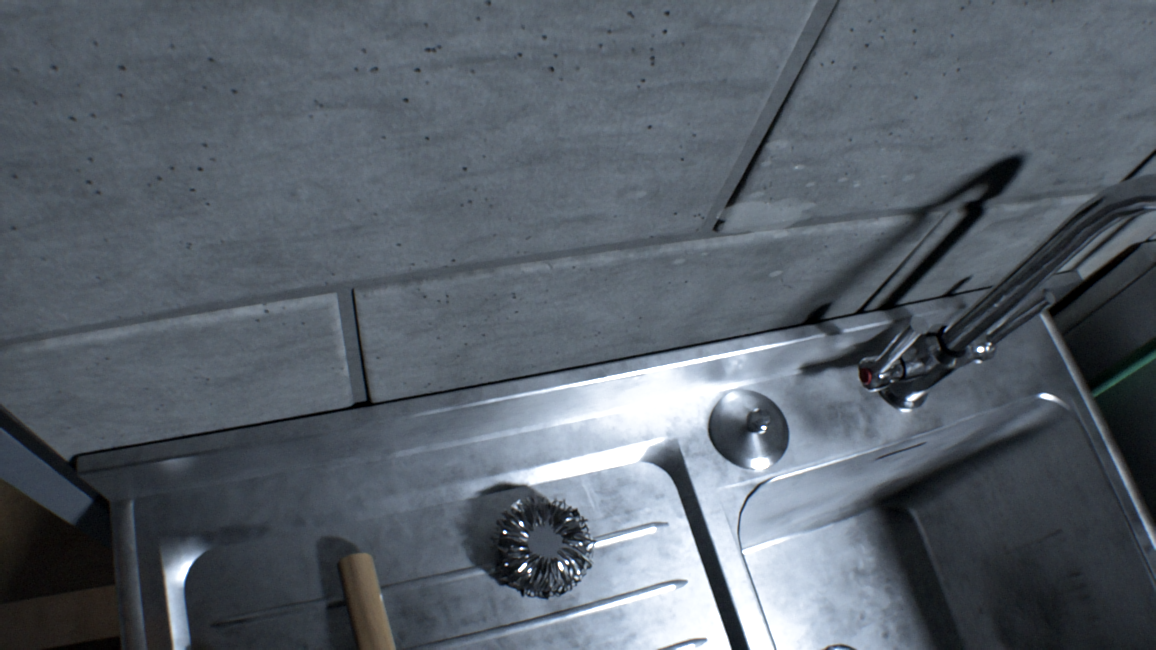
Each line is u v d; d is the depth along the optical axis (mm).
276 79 243
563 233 385
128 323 341
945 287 628
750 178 390
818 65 321
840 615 847
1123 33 355
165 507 480
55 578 1101
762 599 841
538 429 568
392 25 240
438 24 246
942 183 455
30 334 314
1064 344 724
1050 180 499
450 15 244
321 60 243
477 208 345
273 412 465
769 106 345
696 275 467
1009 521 781
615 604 518
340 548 501
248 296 349
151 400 404
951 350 577
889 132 385
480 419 527
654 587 530
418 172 311
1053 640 725
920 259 554
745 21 286
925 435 642
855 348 640
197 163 264
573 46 274
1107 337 753
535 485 553
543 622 502
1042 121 418
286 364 417
